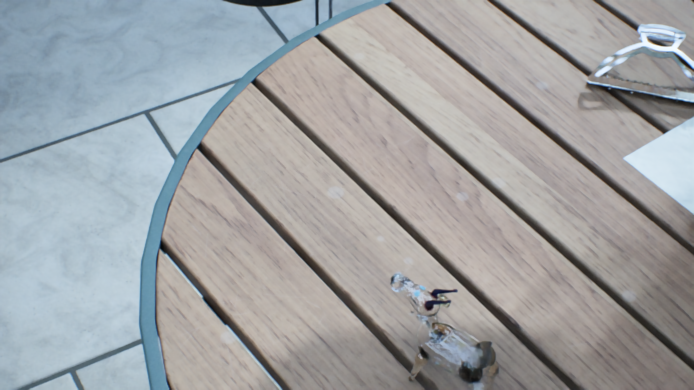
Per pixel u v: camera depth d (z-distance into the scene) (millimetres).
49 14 2323
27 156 2061
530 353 905
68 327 1818
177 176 1026
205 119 1074
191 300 933
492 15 1179
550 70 1125
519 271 959
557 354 905
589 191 1020
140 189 2014
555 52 1156
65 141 2088
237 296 937
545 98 1099
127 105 2154
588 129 1072
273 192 1013
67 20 2312
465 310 932
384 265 961
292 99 1091
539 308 935
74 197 1998
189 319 921
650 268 964
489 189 1032
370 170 1032
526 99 1097
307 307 931
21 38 2273
